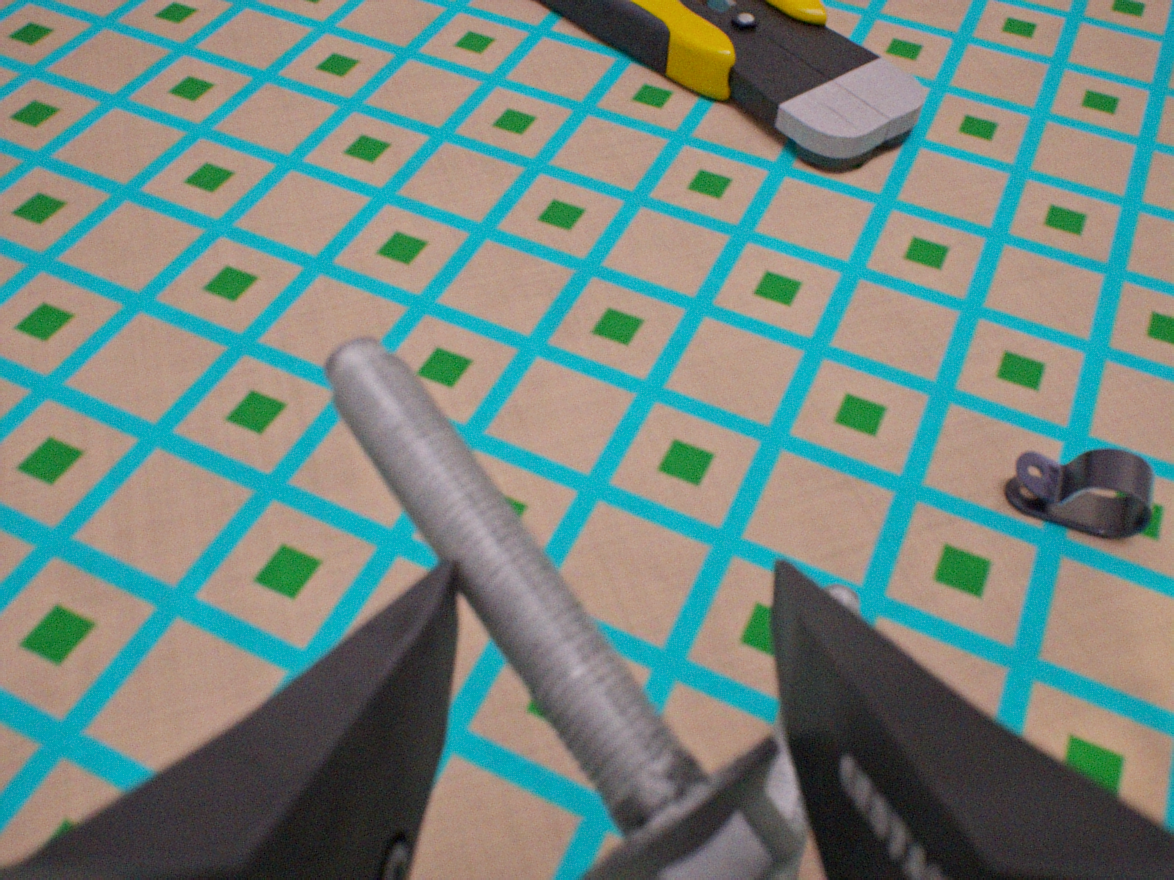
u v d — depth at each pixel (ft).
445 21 1.241
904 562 0.792
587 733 0.376
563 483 0.828
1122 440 0.873
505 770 0.683
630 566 0.782
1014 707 0.722
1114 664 0.744
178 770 0.267
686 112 1.142
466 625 0.748
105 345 0.904
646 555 0.789
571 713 0.379
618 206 1.040
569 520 0.806
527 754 0.691
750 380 0.902
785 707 0.380
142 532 0.788
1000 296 0.976
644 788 0.365
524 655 0.391
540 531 0.799
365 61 1.184
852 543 0.801
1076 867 0.226
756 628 0.753
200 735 0.692
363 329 0.926
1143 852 0.232
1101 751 0.704
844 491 0.831
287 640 0.736
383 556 0.781
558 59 1.199
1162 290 0.988
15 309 0.928
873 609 0.766
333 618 0.748
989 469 0.849
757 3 1.192
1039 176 1.090
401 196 1.040
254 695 0.710
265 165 1.063
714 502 0.821
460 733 0.698
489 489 0.426
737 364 0.913
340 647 0.334
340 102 1.134
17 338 0.906
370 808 0.308
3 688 0.708
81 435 0.843
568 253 0.995
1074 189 1.078
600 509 0.814
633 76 1.182
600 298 0.959
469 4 1.266
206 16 1.231
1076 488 0.785
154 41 1.196
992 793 0.253
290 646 0.734
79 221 1.002
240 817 0.247
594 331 0.933
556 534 0.798
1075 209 1.058
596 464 0.841
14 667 0.718
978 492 0.835
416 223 1.015
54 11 1.227
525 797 0.673
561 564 0.782
